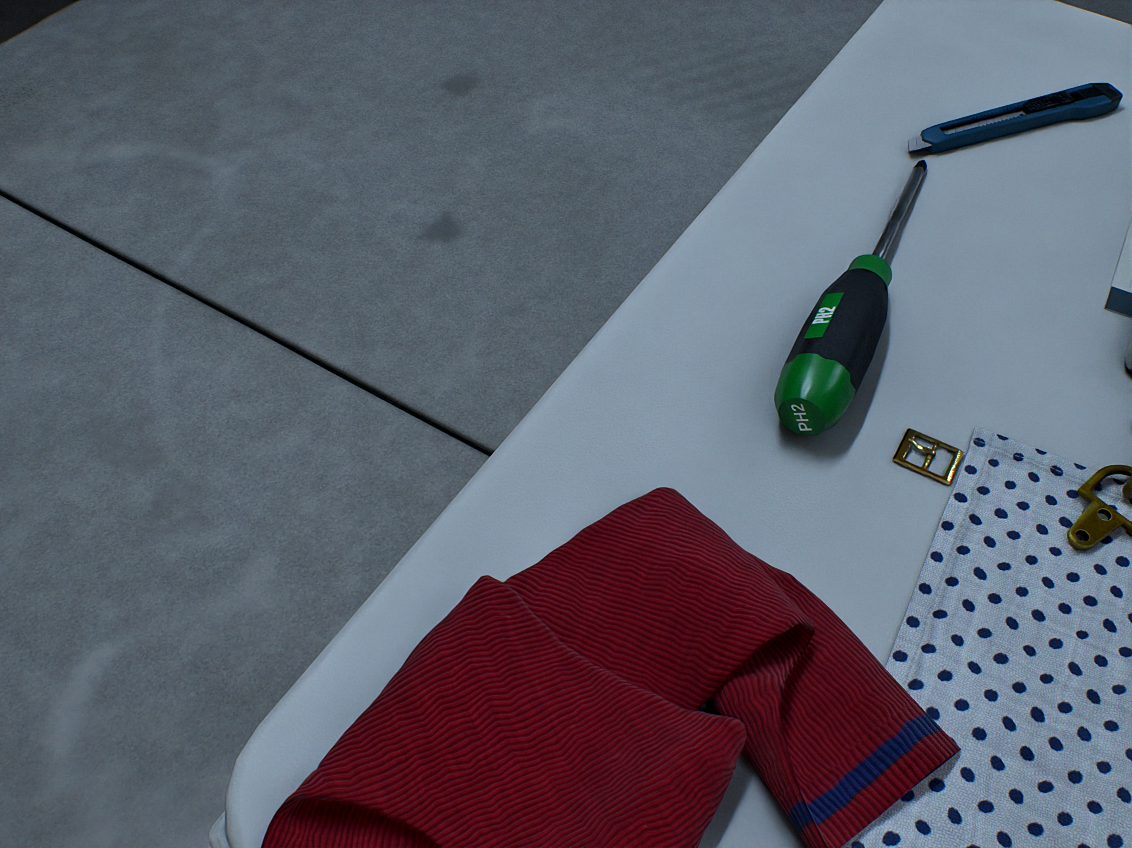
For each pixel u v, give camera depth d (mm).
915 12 651
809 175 549
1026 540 412
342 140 1563
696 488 424
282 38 1725
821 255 512
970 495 424
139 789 964
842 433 444
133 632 1062
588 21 1779
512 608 371
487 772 339
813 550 408
